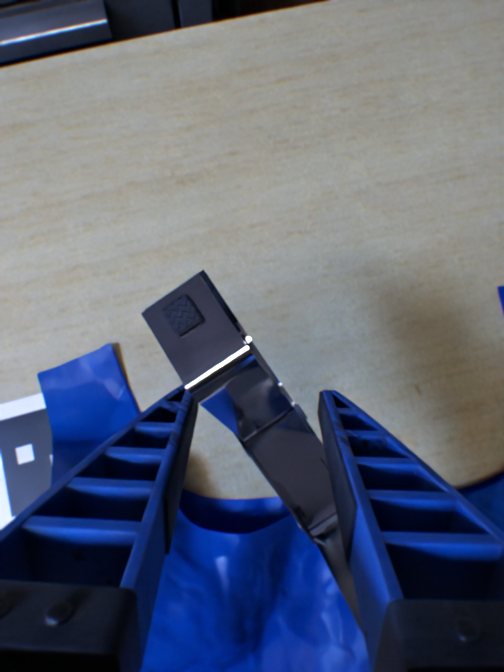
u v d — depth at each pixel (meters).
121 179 0.330
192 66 0.352
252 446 0.162
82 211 0.324
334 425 0.146
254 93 0.347
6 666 0.076
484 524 0.104
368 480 0.128
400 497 0.113
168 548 0.116
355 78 0.351
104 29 0.529
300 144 0.338
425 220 0.325
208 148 0.336
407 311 0.310
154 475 0.129
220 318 0.132
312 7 0.366
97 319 0.306
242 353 0.129
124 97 0.345
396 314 0.309
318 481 0.166
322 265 0.316
